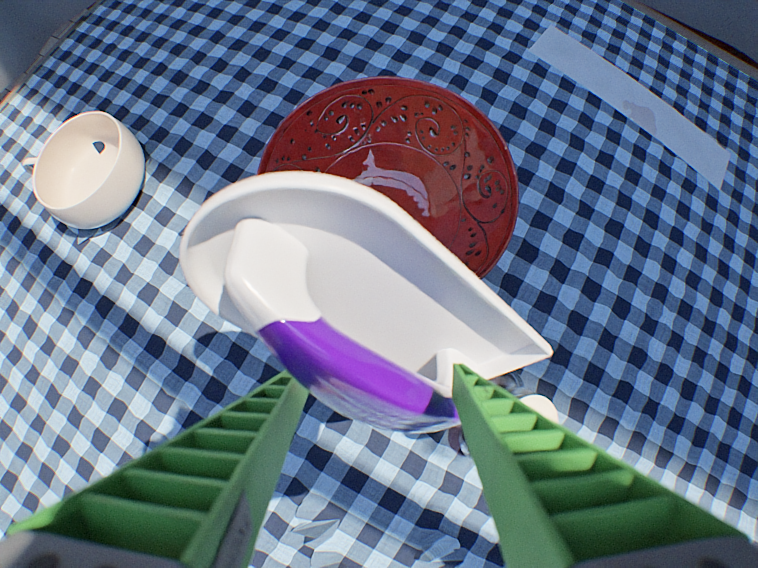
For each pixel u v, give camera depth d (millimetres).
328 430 321
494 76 407
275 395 133
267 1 443
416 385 146
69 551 50
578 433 316
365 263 149
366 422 148
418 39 421
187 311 347
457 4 437
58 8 435
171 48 428
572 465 86
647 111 398
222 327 343
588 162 380
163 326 344
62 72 428
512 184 305
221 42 426
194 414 325
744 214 366
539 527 63
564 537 64
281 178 113
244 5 443
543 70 410
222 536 66
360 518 303
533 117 394
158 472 78
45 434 318
